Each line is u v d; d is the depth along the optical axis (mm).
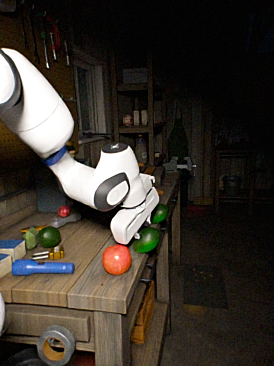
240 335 1842
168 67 4244
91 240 1075
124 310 735
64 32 1734
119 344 774
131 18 3303
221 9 3965
